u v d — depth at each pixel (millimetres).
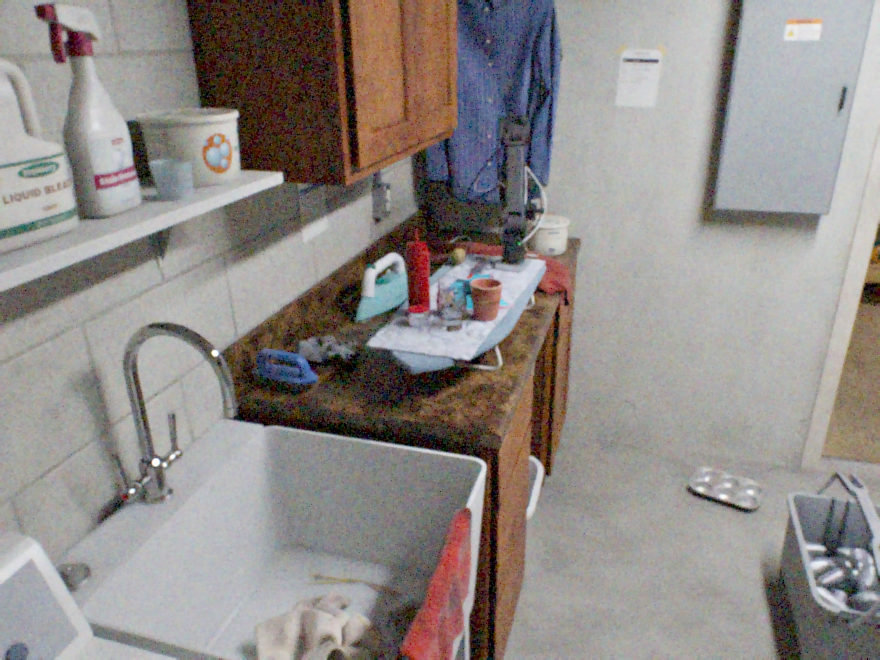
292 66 1262
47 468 1076
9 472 1010
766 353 2636
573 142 2540
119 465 1143
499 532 1507
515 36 2260
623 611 2101
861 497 1878
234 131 1151
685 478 2725
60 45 851
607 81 2425
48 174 821
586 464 2823
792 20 2109
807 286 2497
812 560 2014
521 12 2221
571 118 2509
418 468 1397
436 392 1516
